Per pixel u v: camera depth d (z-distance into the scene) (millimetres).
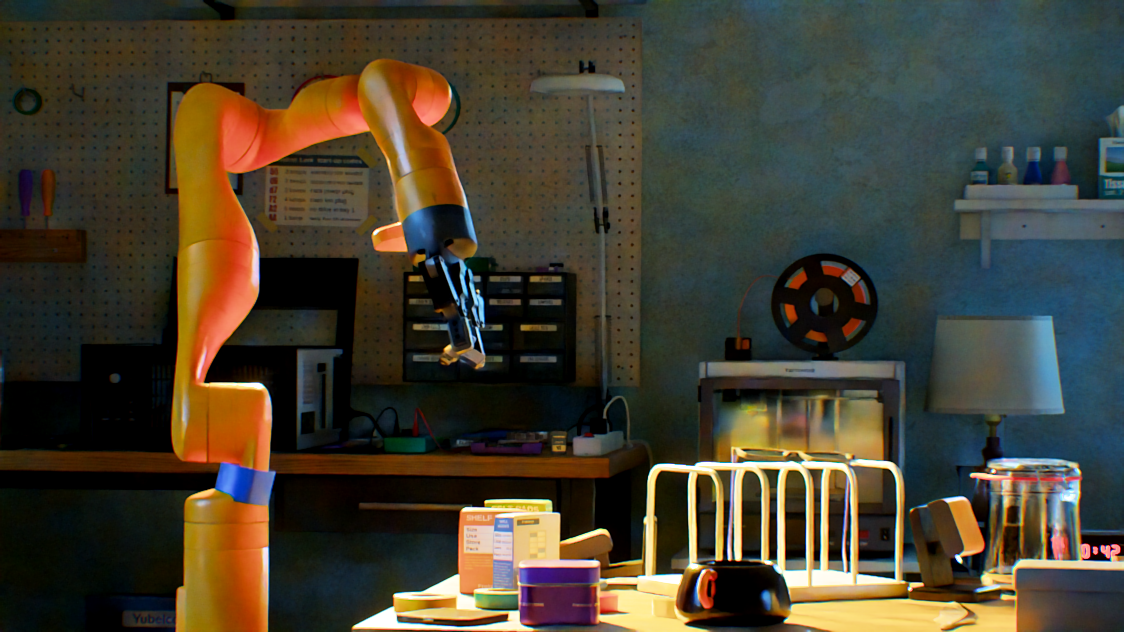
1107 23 5824
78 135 6070
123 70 6058
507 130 5954
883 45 5881
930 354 5867
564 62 5940
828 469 3442
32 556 6105
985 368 5456
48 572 6100
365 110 3278
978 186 5714
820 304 5630
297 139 3426
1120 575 2880
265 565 3292
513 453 5337
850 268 5640
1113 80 5822
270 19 6043
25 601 6106
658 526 5936
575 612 2962
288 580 6034
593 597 2965
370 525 5331
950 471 5861
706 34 5927
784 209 5905
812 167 5898
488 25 5960
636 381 5919
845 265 5889
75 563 6093
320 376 5633
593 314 5930
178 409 3269
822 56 5896
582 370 5933
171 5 6018
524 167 5950
